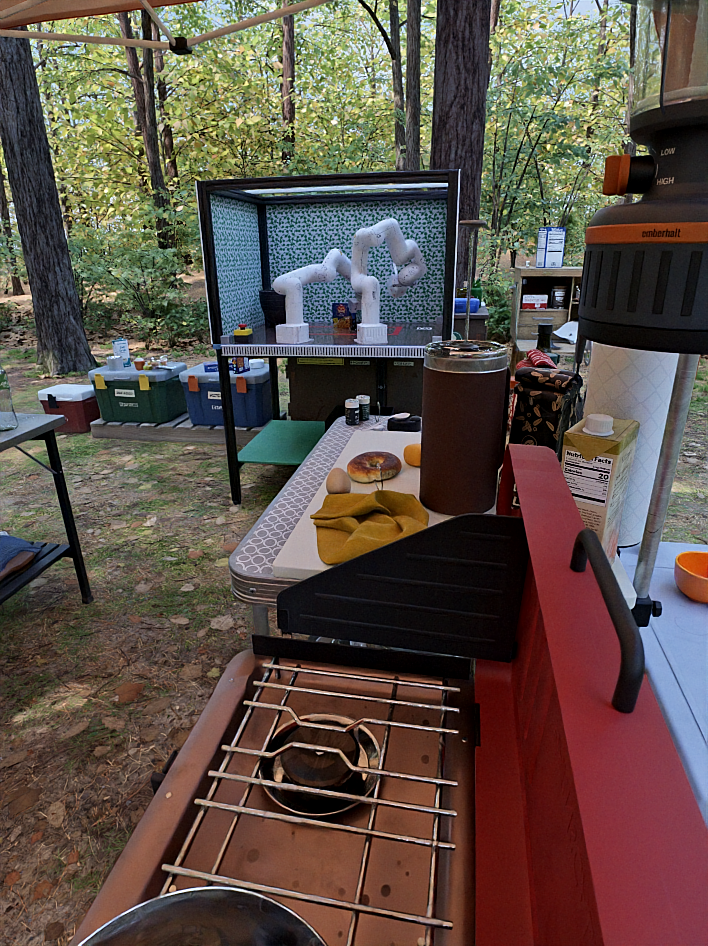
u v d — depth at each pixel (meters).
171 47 1.571
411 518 0.792
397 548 0.616
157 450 3.675
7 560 1.821
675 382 0.593
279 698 0.663
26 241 5.599
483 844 0.471
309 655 0.697
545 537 0.362
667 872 0.163
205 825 0.512
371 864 0.476
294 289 2.457
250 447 2.992
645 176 0.437
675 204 0.391
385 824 0.511
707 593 1.170
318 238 3.075
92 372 3.797
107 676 1.694
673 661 1.042
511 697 0.629
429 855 0.482
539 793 0.431
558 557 0.338
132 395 3.802
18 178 5.356
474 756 0.562
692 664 1.032
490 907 0.423
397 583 0.632
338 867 0.474
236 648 1.817
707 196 0.402
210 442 3.799
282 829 0.508
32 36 1.649
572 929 0.304
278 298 2.905
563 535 0.365
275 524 0.885
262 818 0.518
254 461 2.794
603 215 0.442
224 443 3.781
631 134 0.439
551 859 0.370
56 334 5.973
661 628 1.135
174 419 3.957
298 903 0.447
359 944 0.417
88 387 4.141
